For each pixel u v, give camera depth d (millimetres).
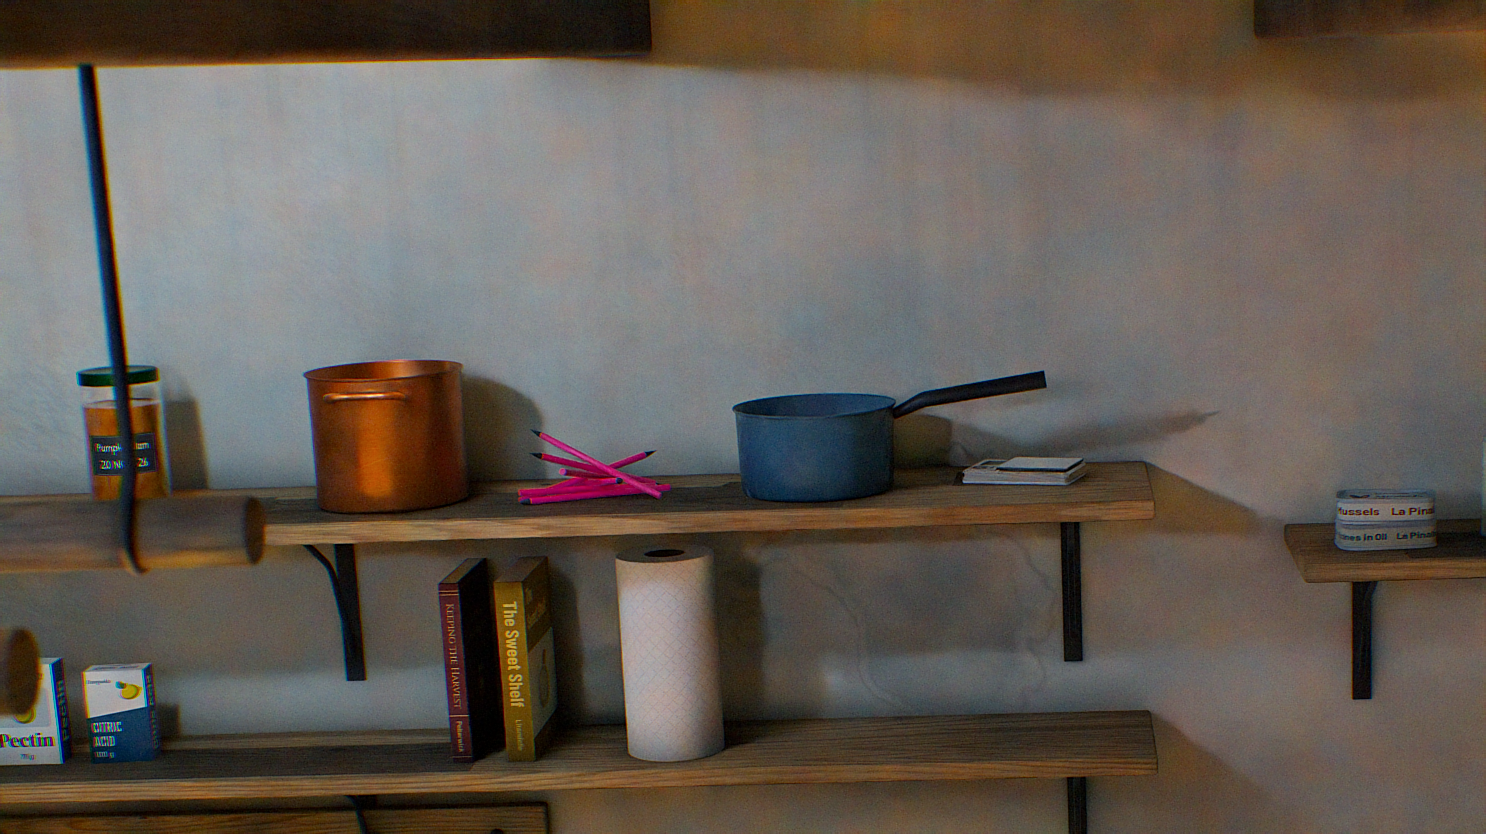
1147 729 2954
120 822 3102
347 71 2910
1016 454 2982
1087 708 3047
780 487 2773
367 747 3003
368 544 3034
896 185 2917
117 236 2962
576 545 3025
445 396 2816
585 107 2909
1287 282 2926
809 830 3094
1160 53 2873
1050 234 2923
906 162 2910
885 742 2941
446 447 2825
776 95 2899
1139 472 2893
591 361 2975
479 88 2909
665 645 2863
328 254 2958
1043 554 3007
